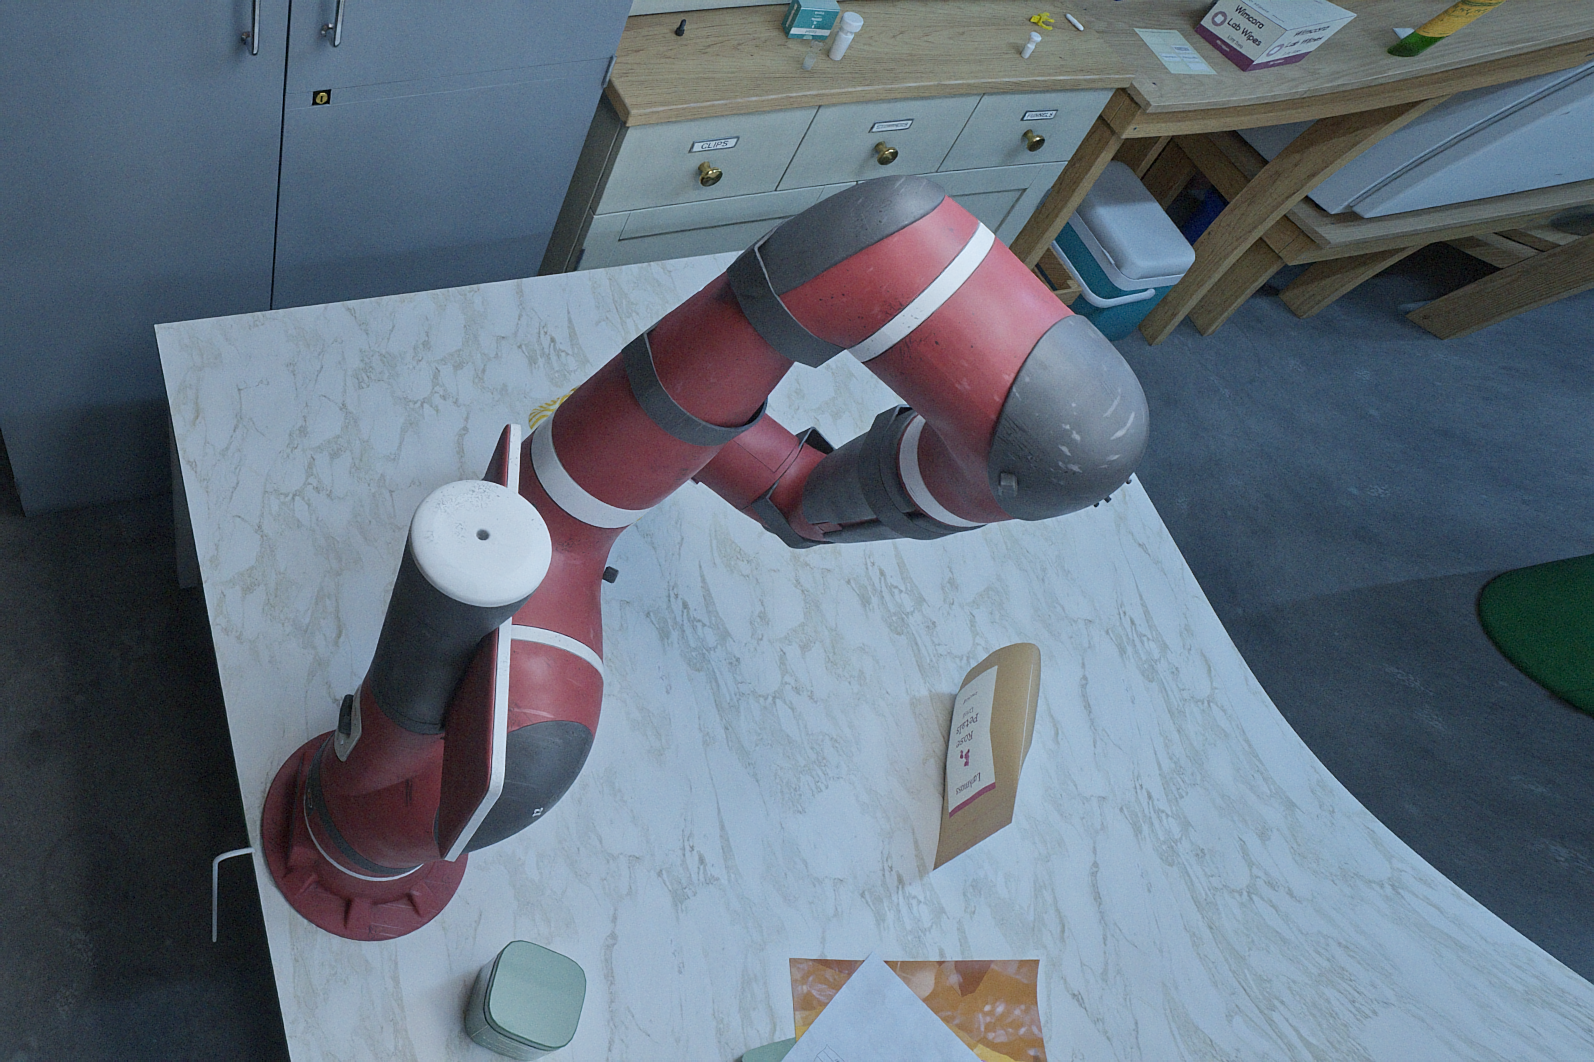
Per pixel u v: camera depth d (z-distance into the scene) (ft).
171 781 6.237
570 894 3.694
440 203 5.491
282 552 4.349
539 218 5.754
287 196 5.215
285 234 5.419
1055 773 3.986
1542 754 6.733
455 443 4.684
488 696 2.125
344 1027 3.440
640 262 6.114
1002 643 4.284
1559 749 6.762
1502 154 6.901
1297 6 5.747
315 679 4.063
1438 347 8.688
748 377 2.353
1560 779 6.655
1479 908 3.799
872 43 5.500
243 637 4.140
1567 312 8.919
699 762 3.967
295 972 3.521
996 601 4.388
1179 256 7.702
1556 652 6.920
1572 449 8.110
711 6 5.527
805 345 2.212
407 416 4.751
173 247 5.320
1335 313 8.883
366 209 5.406
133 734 6.374
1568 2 6.093
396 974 3.532
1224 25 5.874
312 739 3.904
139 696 6.500
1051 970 3.576
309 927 3.597
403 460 4.622
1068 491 2.014
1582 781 6.662
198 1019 5.585
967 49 5.550
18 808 6.117
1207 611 4.399
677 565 4.409
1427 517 7.703
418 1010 3.477
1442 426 8.205
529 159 5.385
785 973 3.577
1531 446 8.116
